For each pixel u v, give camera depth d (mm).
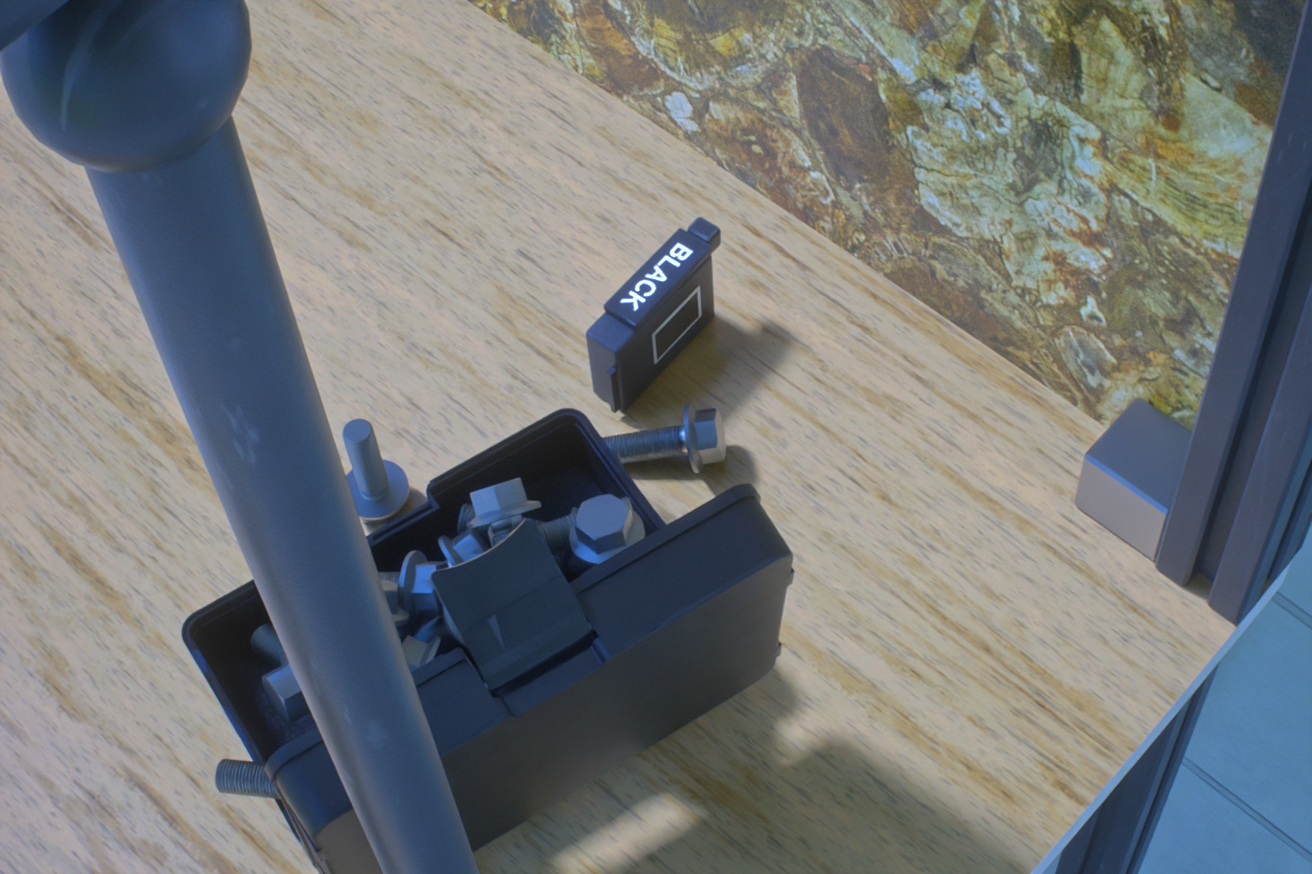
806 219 884
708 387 843
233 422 265
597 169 908
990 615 782
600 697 636
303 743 596
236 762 702
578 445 801
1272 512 708
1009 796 742
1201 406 698
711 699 703
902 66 762
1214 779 1121
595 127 921
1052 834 733
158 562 809
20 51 210
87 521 821
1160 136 684
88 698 778
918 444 825
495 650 606
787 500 813
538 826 743
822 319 859
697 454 806
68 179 920
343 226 897
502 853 738
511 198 901
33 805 754
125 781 758
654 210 894
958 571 793
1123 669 767
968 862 729
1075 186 736
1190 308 734
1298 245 620
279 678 716
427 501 820
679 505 814
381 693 334
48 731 770
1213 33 633
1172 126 676
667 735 707
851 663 774
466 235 891
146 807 752
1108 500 785
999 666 770
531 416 839
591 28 904
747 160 886
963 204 794
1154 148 690
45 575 808
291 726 759
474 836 674
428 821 377
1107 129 702
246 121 933
